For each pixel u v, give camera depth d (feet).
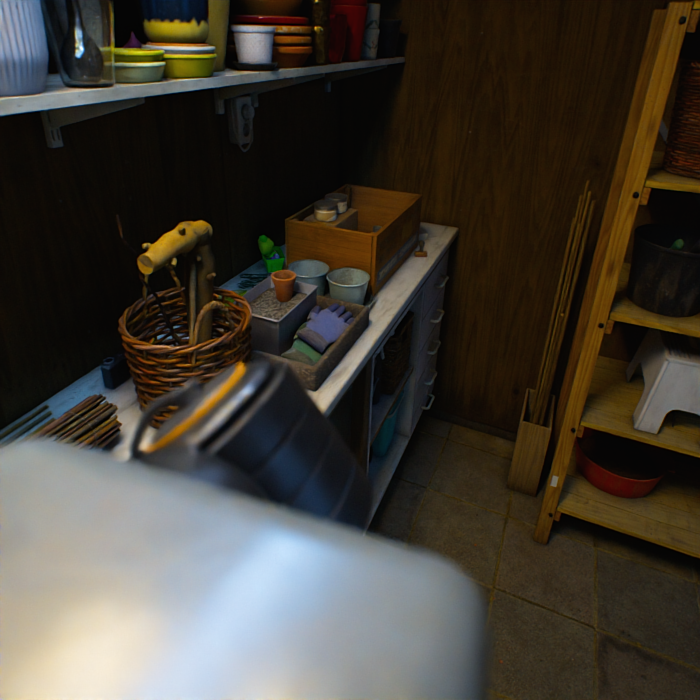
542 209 6.996
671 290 5.207
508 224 7.258
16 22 2.216
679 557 6.738
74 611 0.383
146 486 0.491
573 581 6.404
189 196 4.939
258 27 3.871
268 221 6.358
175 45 3.231
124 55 2.861
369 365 5.008
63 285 3.841
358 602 0.395
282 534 0.447
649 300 5.384
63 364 3.975
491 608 6.078
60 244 3.752
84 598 0.392
